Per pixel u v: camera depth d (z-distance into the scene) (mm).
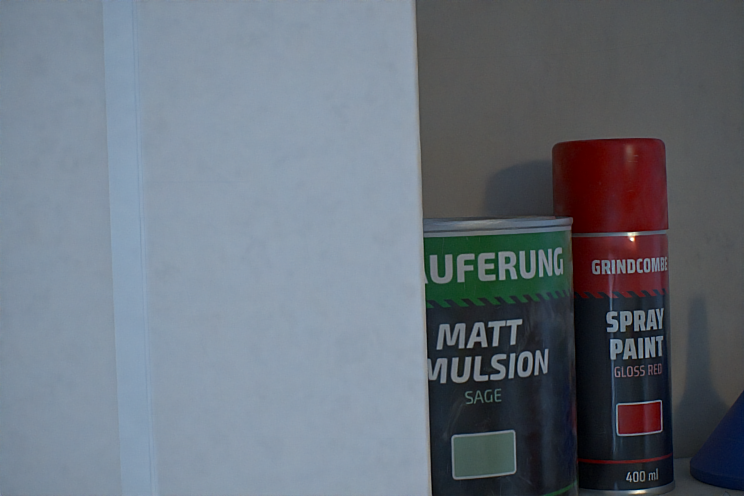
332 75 270
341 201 271
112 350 264
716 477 767
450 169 810
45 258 260
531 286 644
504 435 637
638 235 746
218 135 264
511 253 637
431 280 628
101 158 263
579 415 757
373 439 274
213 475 265
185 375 263
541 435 649
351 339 272
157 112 260
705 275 861
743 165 868
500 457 636
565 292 668
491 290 633
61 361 261
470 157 814
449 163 810
